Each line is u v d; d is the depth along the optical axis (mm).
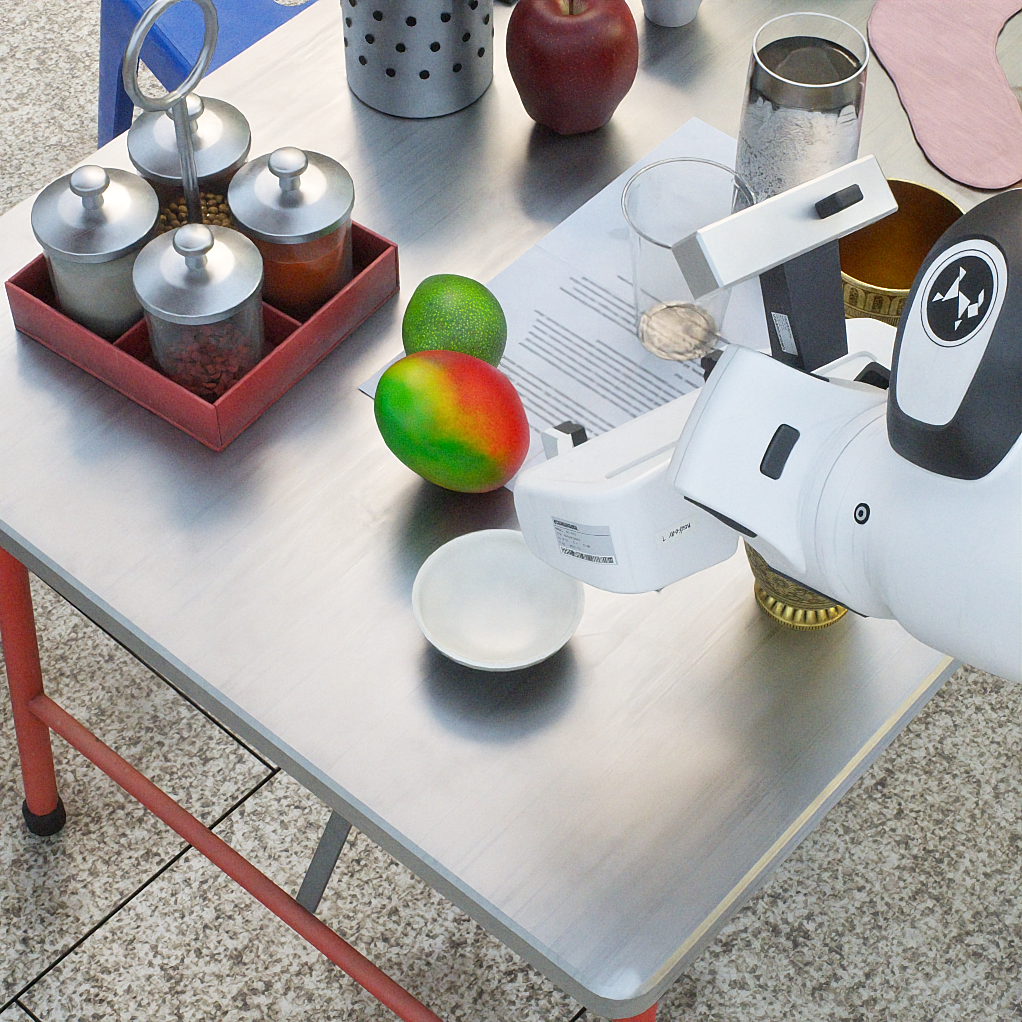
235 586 1116
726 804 1036
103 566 1124
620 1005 982
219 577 1120
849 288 1107
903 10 1405
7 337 1225
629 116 1344
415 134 1333
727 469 860
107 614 1111
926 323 811
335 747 1056
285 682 1079
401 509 1148
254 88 1359
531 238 1276
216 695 1078
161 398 1172
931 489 814
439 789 1041
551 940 991
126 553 1129
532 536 955
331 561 1127
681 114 1345
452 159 1319
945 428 794
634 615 1106
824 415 867
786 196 859
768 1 1415
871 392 875
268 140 1329
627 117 1343
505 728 1063
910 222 1163
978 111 1344
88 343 1184
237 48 1727
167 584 1117
